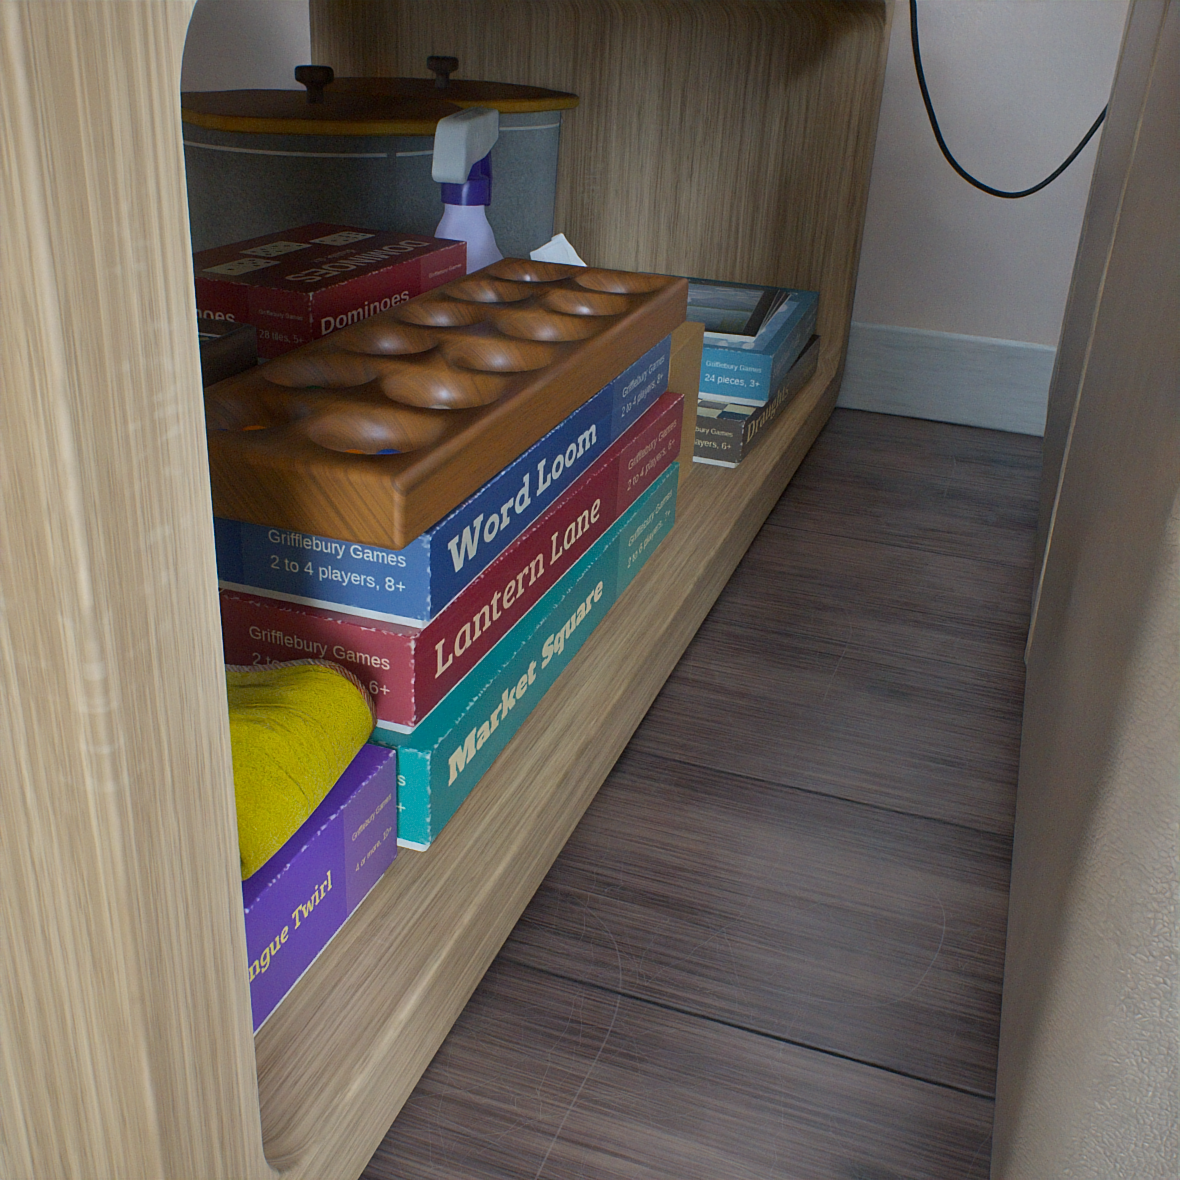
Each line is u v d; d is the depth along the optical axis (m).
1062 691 0.448
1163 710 0.296
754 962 0.589
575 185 1.349
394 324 0.679
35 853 0.293
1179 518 0.287
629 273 0.834
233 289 0.683
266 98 1.017
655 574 0.838
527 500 0.607
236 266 0.717
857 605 0.945
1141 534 0.325
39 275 0.231
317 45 1.383
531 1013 0.553
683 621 0.816
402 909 0.524
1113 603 0.352
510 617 0.619
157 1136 0.322
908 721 0.795
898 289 1.345
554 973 0.576
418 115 0.957
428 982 0.489
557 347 0.654
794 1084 0.524
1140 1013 0.316
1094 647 0.374
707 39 1.250
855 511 1.119
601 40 1.283
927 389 1.362
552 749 0.639
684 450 0.982
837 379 1.332
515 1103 0.508
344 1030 0.462
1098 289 0.634
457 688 0.581
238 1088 0.358
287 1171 0.400
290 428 0.516
